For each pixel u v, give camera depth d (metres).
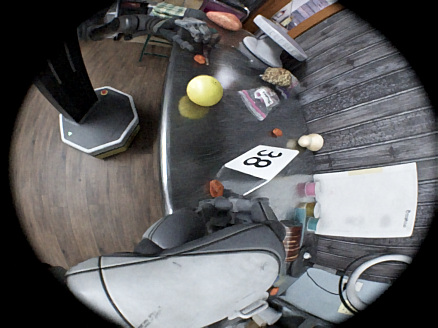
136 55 0.947
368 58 0.235
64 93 0.290
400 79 0.165
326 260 0.420
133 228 0.798
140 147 0.936
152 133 1.001
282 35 0.305
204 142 0.253
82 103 0.452
